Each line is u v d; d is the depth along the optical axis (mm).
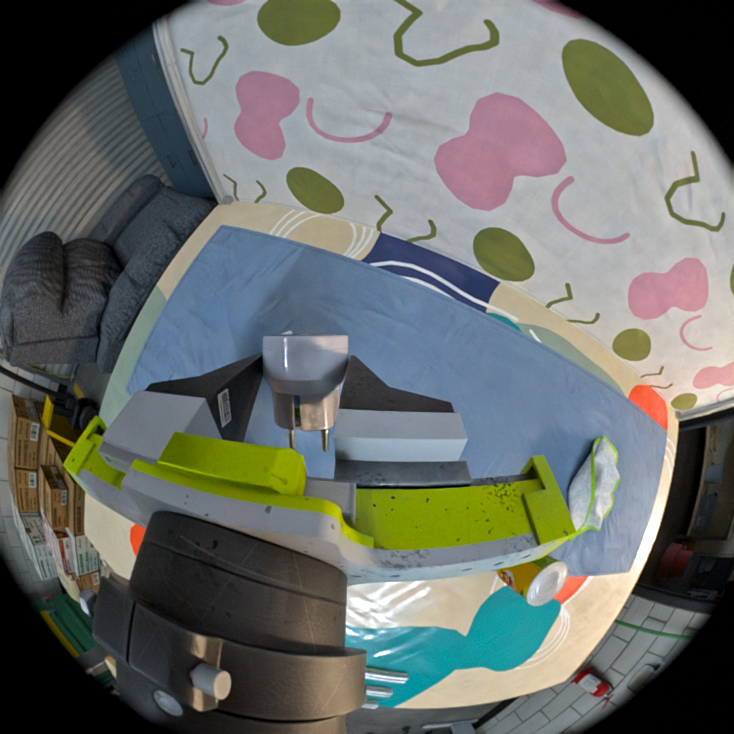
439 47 103
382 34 98
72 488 559
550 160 191
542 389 400
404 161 294
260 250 442
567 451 375
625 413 397
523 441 377
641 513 337
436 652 272
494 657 260
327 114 240
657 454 375
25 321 207
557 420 388
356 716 580
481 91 147
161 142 808
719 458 792
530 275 394
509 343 417
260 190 435
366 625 291
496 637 278
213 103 208
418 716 578
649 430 390
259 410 371
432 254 454
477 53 96
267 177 394
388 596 309
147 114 520
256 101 217
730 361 140
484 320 425
